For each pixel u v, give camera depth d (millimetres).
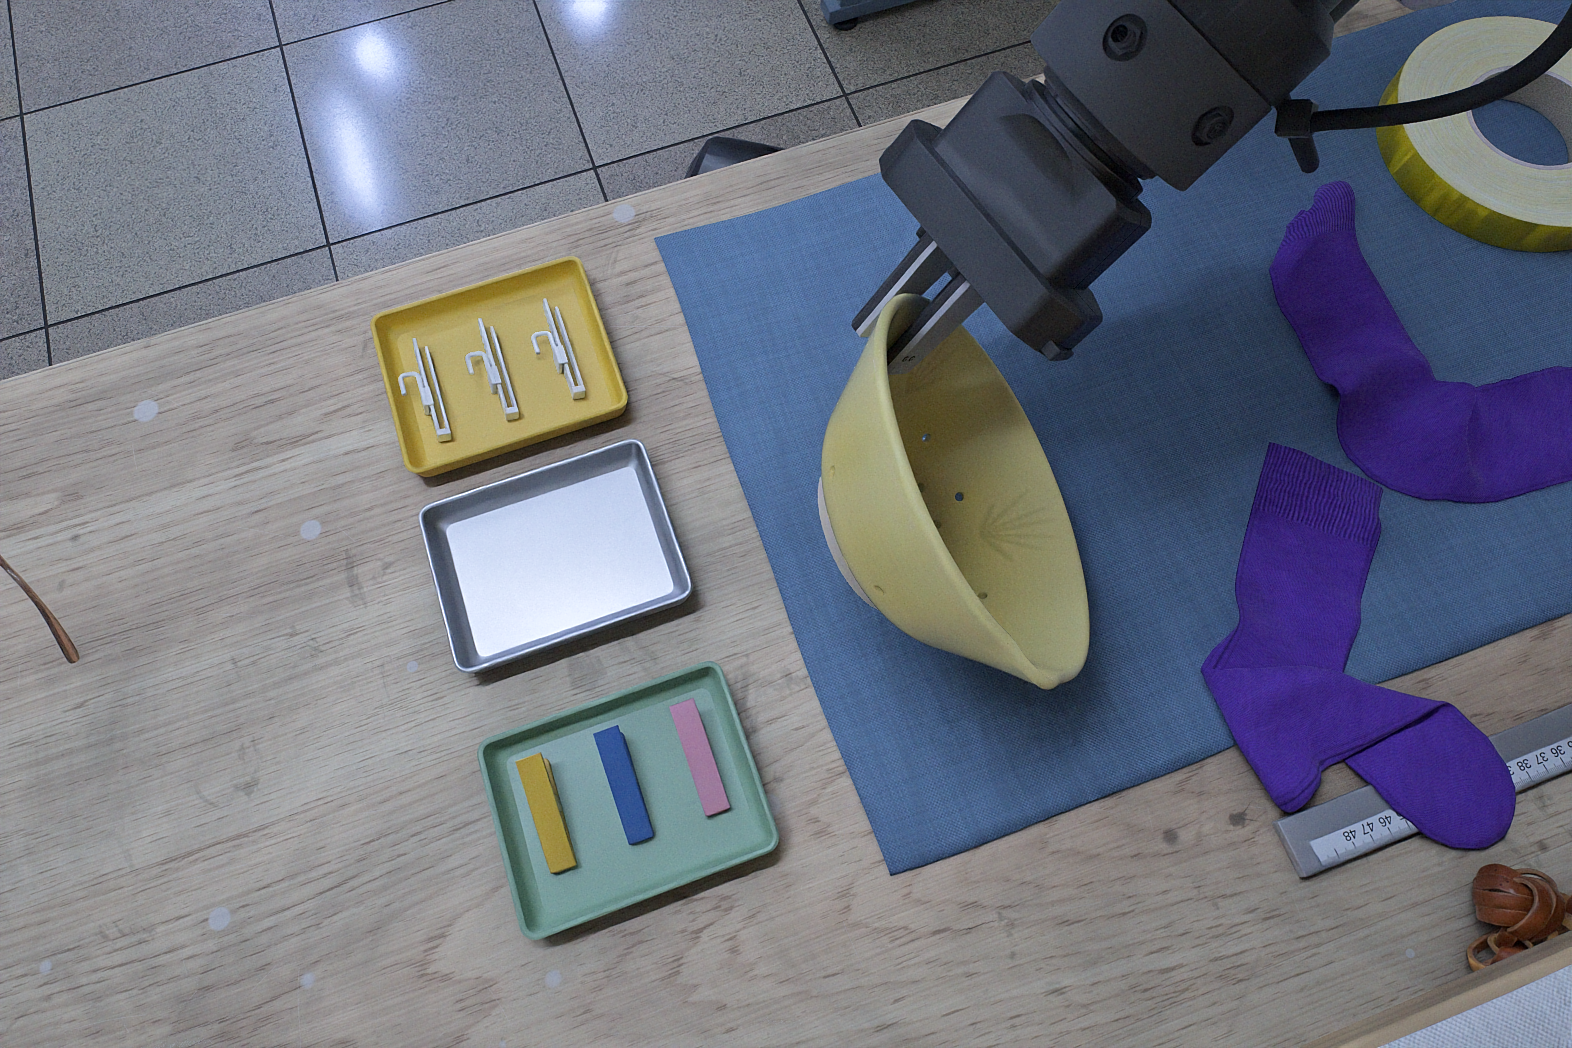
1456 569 548
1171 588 546
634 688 512
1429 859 496
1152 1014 473
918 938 486
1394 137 633
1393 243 623
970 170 414
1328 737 509
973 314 608
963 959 482
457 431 580
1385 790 499
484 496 556
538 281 611
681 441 581
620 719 520
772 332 604
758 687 530
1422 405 570
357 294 618
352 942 487
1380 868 495
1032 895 492
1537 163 644
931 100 1683
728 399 588
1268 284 614
